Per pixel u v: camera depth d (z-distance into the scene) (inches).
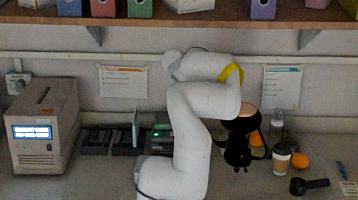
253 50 69.46
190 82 41.95
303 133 74.33
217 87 41.62
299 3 63.25
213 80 44.75
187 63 44.52
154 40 69.07
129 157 67.56
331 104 73.23
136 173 61.01
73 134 68.33
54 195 59.78
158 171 40.50
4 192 60.35
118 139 69.17
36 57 69.91
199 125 39.74
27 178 62.98
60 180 62.59
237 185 61.94
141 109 74.35
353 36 68.21
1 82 72.72
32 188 61.06
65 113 63.50
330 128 74.39
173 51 56.63
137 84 71.98
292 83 71.35
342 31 67.91
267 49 69.35
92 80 72.24
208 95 41.12
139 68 70.76
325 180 60.83
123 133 72.75
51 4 60.64
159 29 68.30
